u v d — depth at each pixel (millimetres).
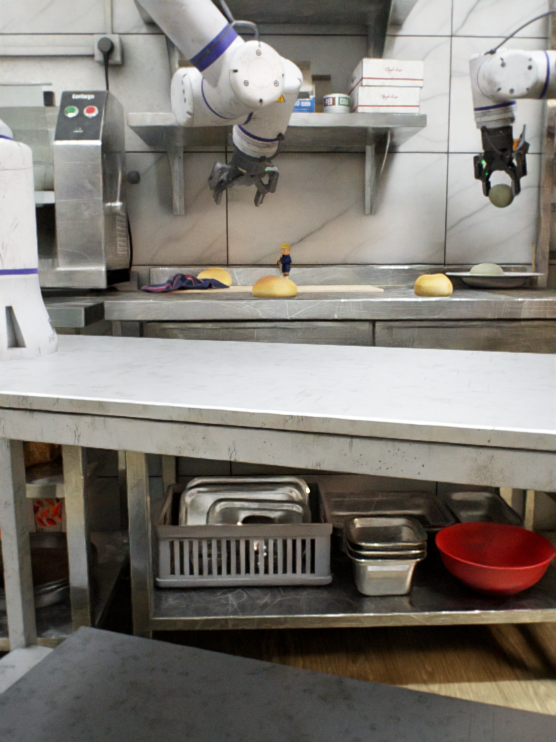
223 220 1908
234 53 1088
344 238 1927
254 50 1096
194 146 1874
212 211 1903
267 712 964
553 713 1450
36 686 1021
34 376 793
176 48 1827
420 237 1933
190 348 1025
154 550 2058
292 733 921
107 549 1869
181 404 645
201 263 1925
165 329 1330
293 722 943
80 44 1822
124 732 923
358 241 1929
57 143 1516
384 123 1591
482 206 1925
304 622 1469
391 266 1943
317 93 1820
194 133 1676
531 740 903
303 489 1841
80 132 1530
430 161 1900
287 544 1574
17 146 915
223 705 980
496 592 1512
